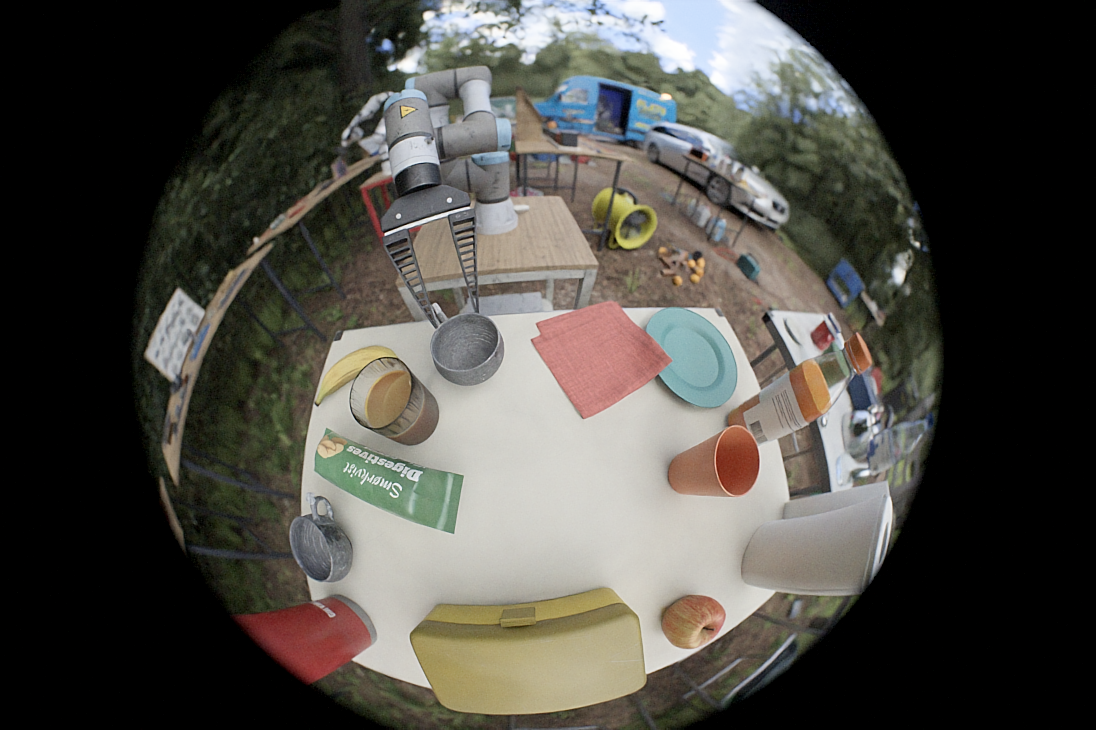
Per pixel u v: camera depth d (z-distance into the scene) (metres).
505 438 0.262
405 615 0.117
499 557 0.183
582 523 0.208
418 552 0.175
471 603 0.145
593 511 0.216
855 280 1.342
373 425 0.202
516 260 0.490
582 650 0.074
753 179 2.185
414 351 0.323
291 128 0.732
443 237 0.552
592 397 0.288
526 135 1.136
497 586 0.162
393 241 0.221
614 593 0.141
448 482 0.204
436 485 0.191
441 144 0.246
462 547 0.186
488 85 0.247
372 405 0.215
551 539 0.198
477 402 0.286
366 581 0.134
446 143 0.247
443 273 0.465
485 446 0.256
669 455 0.249
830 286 2.111
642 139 5.592
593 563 0.179
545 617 0.116
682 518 0.201
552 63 15.481
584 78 3.882
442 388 0.294
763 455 0.230
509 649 0.076
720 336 0.340
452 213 0.238
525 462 0.247
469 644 0.075
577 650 0.074
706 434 0.261
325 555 0.129
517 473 0.240
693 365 0.317
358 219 2.127
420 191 0.213
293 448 0.731
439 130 0.232
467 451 0.251
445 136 0.238
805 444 0.780
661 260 1.650
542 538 0.198
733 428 0.172
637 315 0.375
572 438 0.264
